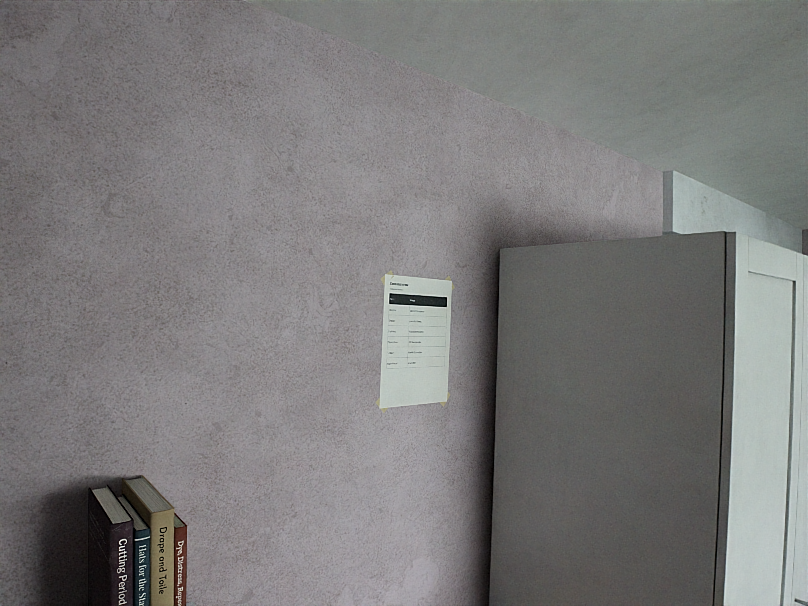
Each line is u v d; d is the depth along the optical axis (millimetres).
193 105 917
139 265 863
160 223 884
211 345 941
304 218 1059
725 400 980
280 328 1027
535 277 1322
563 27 1038
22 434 758
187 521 912
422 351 1260
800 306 1273
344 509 1122
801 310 1280
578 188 1687
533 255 1328
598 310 1187
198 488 925
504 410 1381
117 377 842
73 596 797
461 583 1352
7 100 743
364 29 1073
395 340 1208
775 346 1165
